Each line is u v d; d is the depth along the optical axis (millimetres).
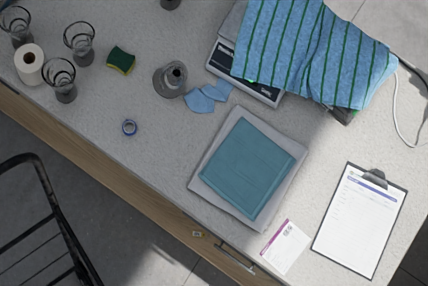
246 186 3798
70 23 4073
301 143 3885
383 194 3807
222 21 4059
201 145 3892
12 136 4904
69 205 4785
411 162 3849
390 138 3882
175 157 3879
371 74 3793
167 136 3907
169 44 4032
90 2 4101
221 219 3796
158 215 4547
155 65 4005
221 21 4059
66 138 4676
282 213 3797
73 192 4805
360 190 3814
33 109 4726
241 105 3941
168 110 3942
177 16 4071
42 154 4870
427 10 5065
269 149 3846
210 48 4022
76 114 3946
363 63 3808
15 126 4920
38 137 4698
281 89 3892
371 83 3790
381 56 3812
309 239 3761
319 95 3834
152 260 4689
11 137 4902
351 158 3860
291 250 3750
